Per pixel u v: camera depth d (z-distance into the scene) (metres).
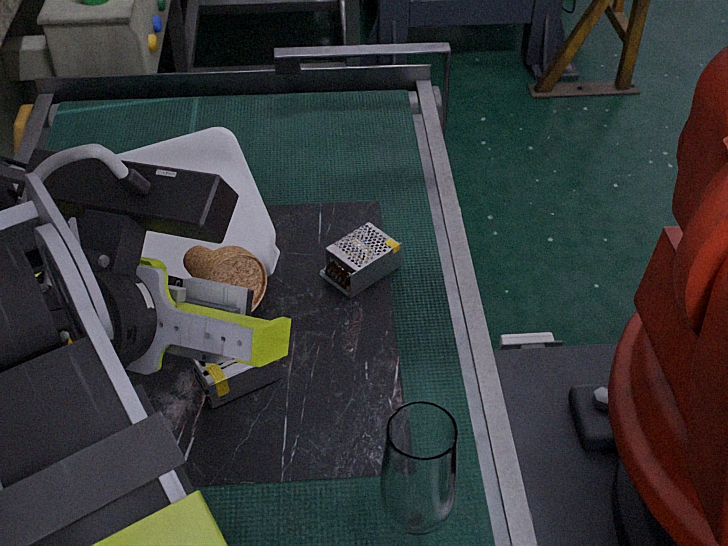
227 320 0.473
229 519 0.827
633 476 0.863
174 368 0.962
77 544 0.310
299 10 3.006
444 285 1.059
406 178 1.214
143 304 0.473
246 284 0.583
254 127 1.305
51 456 0.320
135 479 0.320
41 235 0.351
